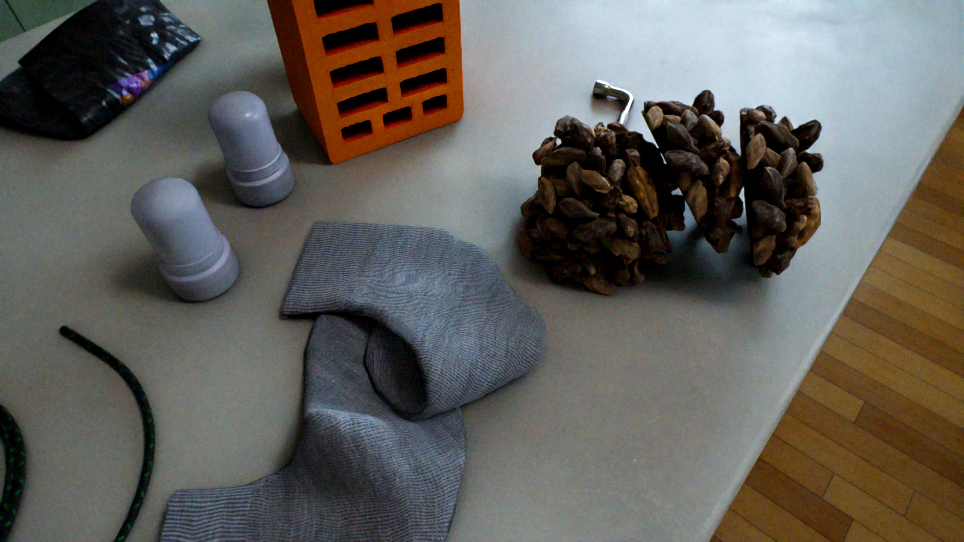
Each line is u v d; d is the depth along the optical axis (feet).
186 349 1.273
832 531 3.355
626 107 1.722
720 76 1.855
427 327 1.146
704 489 1.077
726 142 1.221
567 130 1.344
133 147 1.683
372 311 1.232
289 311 1.299
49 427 1.168
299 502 1.044
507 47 1.971
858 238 1.440
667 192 1.369
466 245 1.406
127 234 1.479
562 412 1.173
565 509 1.059
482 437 1.143
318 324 1.275
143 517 1.060
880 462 3.592
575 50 1.955
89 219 1.513
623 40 1.987
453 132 1.705
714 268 1.389
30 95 1.762
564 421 1.161
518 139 1.682
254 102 1.380
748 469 1.110
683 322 1.298
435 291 1.278
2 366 1.253
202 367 1.245
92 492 1.089
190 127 1.735
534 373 1.226
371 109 1.565
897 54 1.916
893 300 4.318
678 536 1.029
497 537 1.032
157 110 1.787
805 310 1.313
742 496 3.479
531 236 1.416
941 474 3.543
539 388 1.205
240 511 1.038
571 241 1.337
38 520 1.059
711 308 1.320
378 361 1.184
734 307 1.321
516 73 1.879
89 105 1.699
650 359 1.243
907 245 4.636
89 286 1.381
